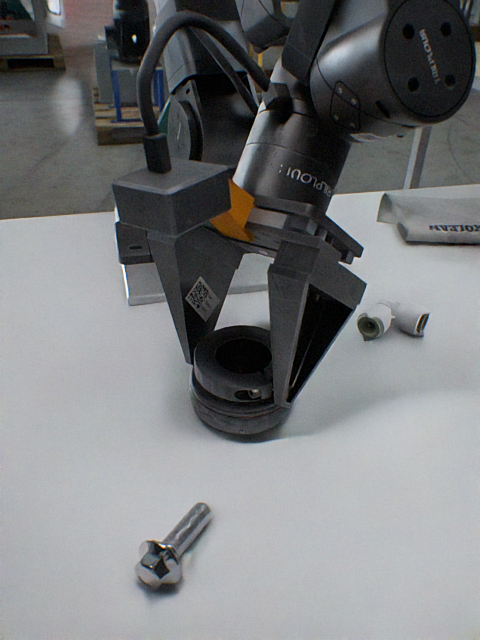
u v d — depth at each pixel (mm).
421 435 364
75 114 3793
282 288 292
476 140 3605
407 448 355
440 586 281
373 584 281
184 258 347
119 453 344
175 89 470
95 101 3638
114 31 3109
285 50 299
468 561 293
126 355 421
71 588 275
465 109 4214
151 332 445
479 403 391
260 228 302
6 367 406
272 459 344
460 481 335
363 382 405
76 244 560
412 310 442
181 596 273
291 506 317
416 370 418
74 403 378
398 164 3197
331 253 292
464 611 271
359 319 441
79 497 317
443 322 469
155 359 418
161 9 449
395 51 249
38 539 295
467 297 502
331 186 331
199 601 271
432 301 495
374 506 319
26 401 378
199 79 494
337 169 331
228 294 492
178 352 426
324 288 296
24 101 4013
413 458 348
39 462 337
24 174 2900
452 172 3120
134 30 3105
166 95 3679
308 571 286
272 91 305
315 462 343
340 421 372
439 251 572
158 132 263
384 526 308
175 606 269
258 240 332
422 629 264
